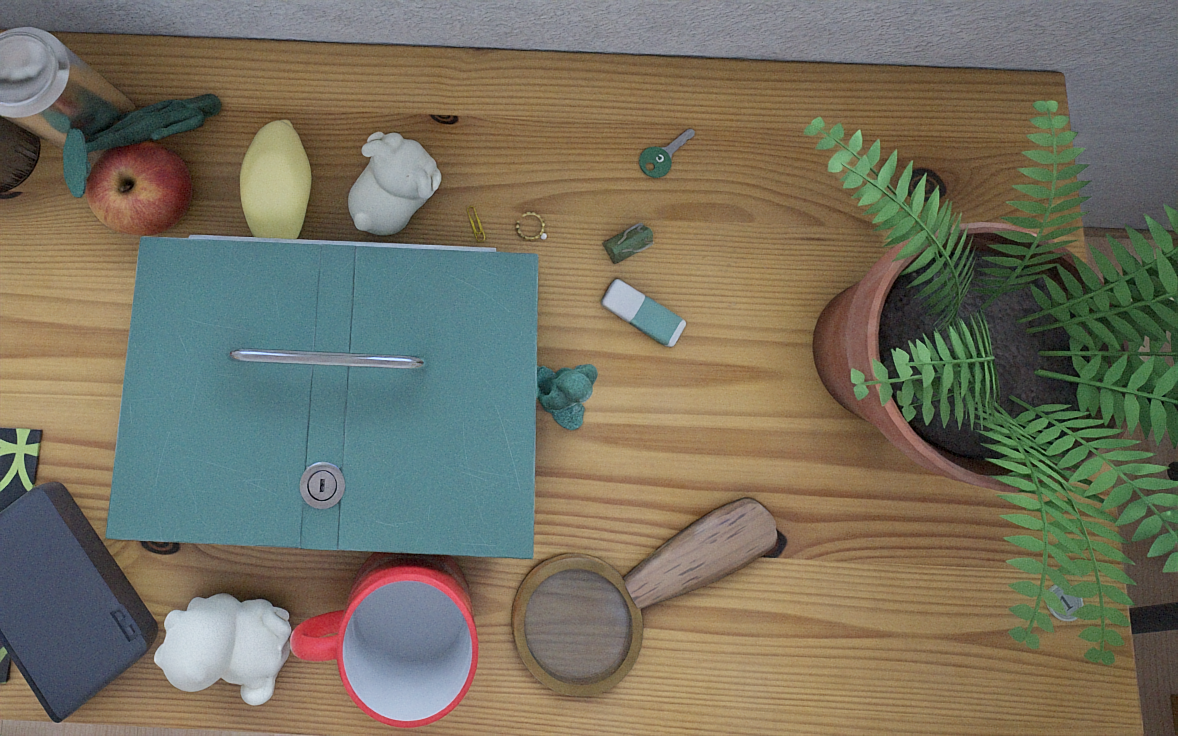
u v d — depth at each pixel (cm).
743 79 65.5
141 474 51.0
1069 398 48.9
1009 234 44.8
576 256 62.7
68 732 122.3
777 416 60.2
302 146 58.7
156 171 57.6
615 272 62.4
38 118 51.5
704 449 59.8
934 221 42.2
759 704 56.4
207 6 60.9
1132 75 66.3
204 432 51.5
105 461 59.7
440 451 51.2
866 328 48.8
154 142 59.9
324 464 50.9
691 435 60.0
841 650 57.0
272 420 51.6
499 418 51.6
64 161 56.3
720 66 65.8
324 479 52.8
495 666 56.9
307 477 50.7
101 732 122.3
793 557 58.3
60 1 61.2
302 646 50.3
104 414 60.4
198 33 66.3
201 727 56.2
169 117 60.5
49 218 63.4
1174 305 44.4
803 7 56.5
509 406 51.8
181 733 122.2
